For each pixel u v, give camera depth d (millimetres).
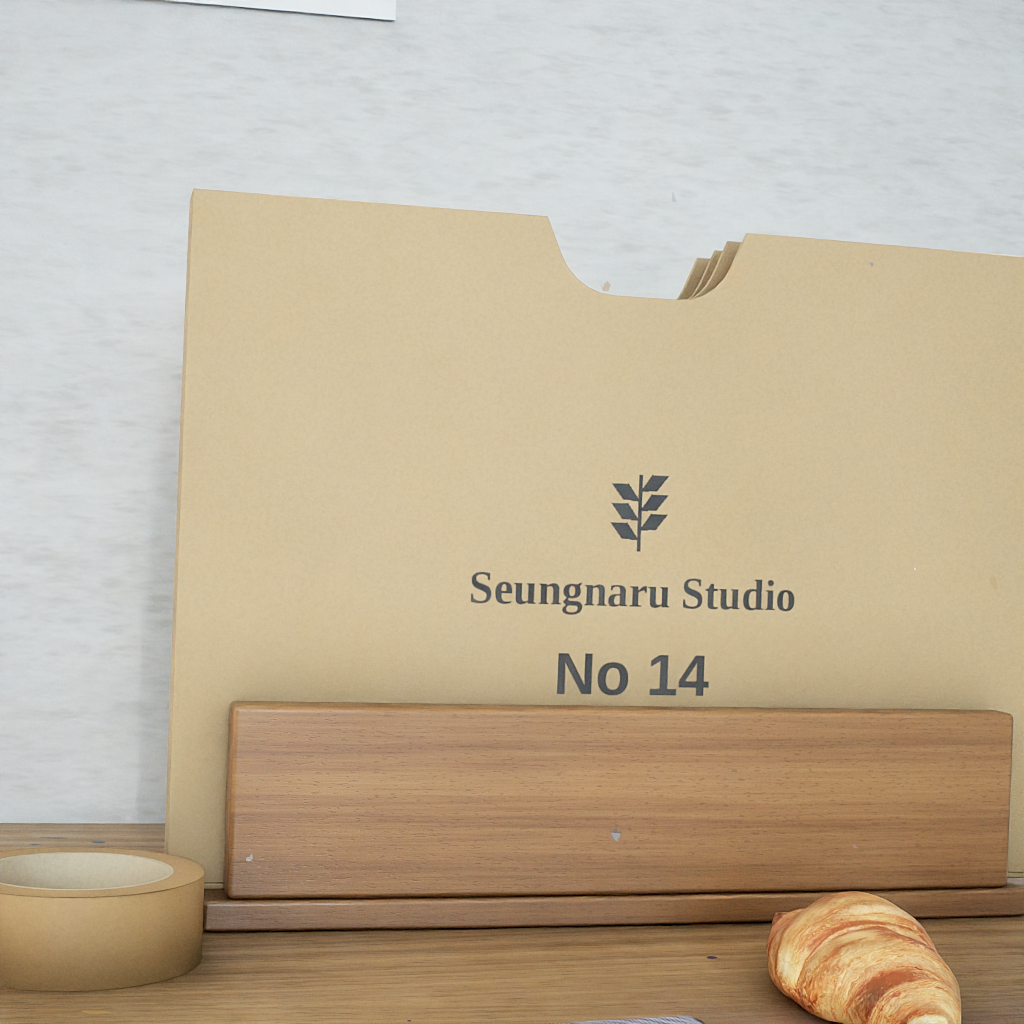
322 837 771
